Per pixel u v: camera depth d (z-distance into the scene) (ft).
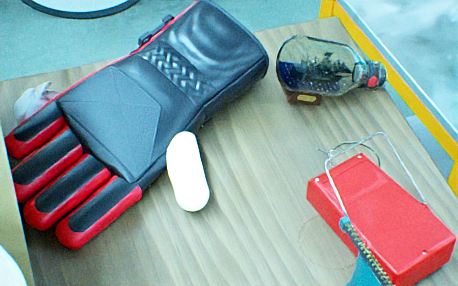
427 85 3.771
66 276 2.514
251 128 2.944
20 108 2.797
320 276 2.558
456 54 3.917
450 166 4.822
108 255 2.570
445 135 3.686
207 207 2.708
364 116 3.009
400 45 3.939
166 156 2.689
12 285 1.732
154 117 2.701
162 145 2.682
